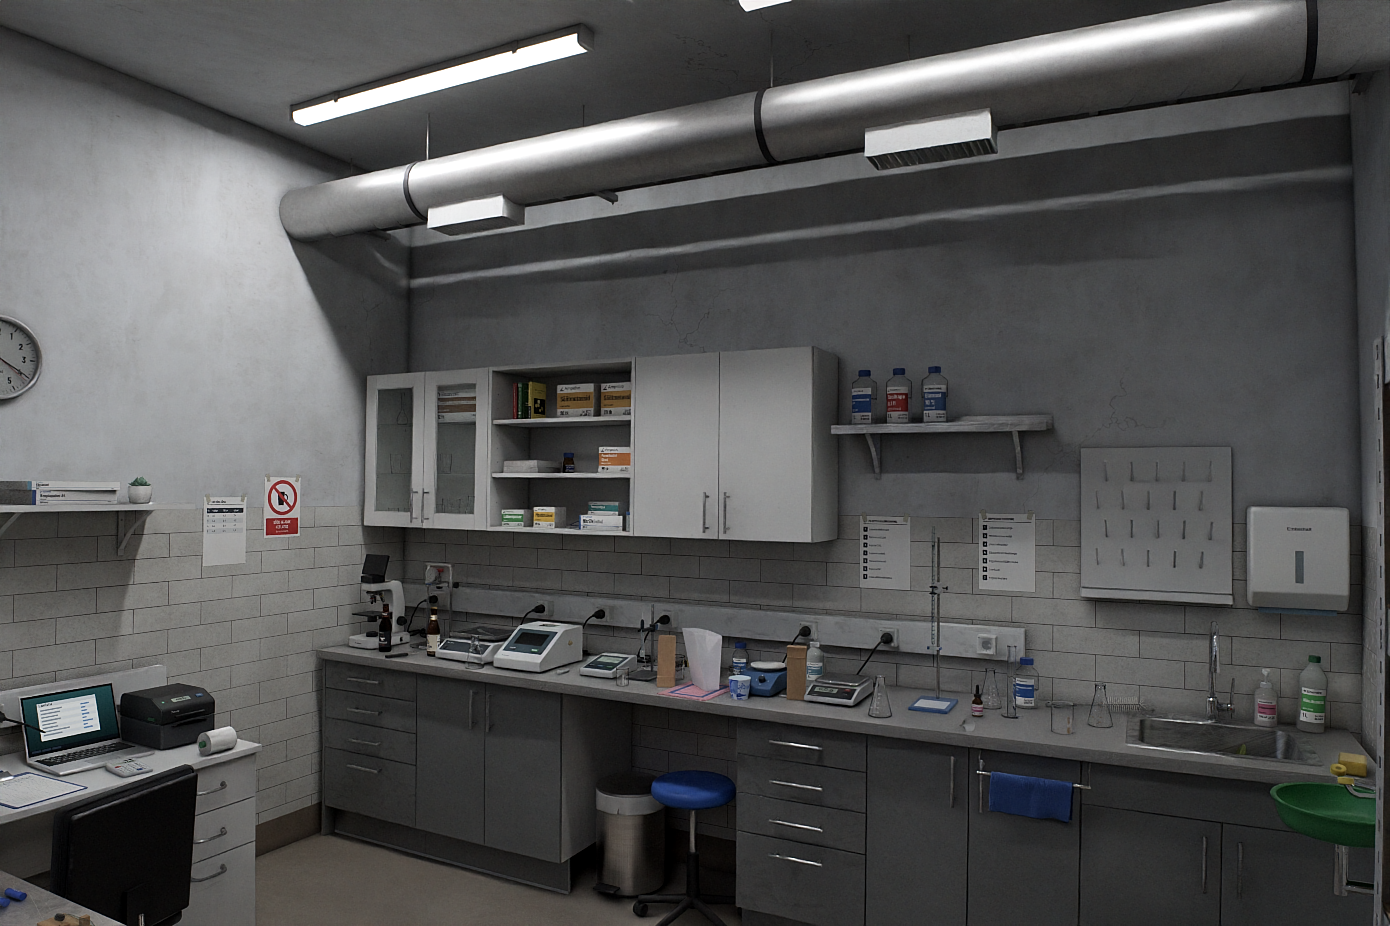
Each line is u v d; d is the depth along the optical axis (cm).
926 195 368.1
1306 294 306.1
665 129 325.7
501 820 384.2
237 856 327.3
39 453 326.1
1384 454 103.8
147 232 363.3
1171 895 268.3
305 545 433.2
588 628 436.0
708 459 372.5
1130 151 333.3
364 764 421.9
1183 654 320.2
